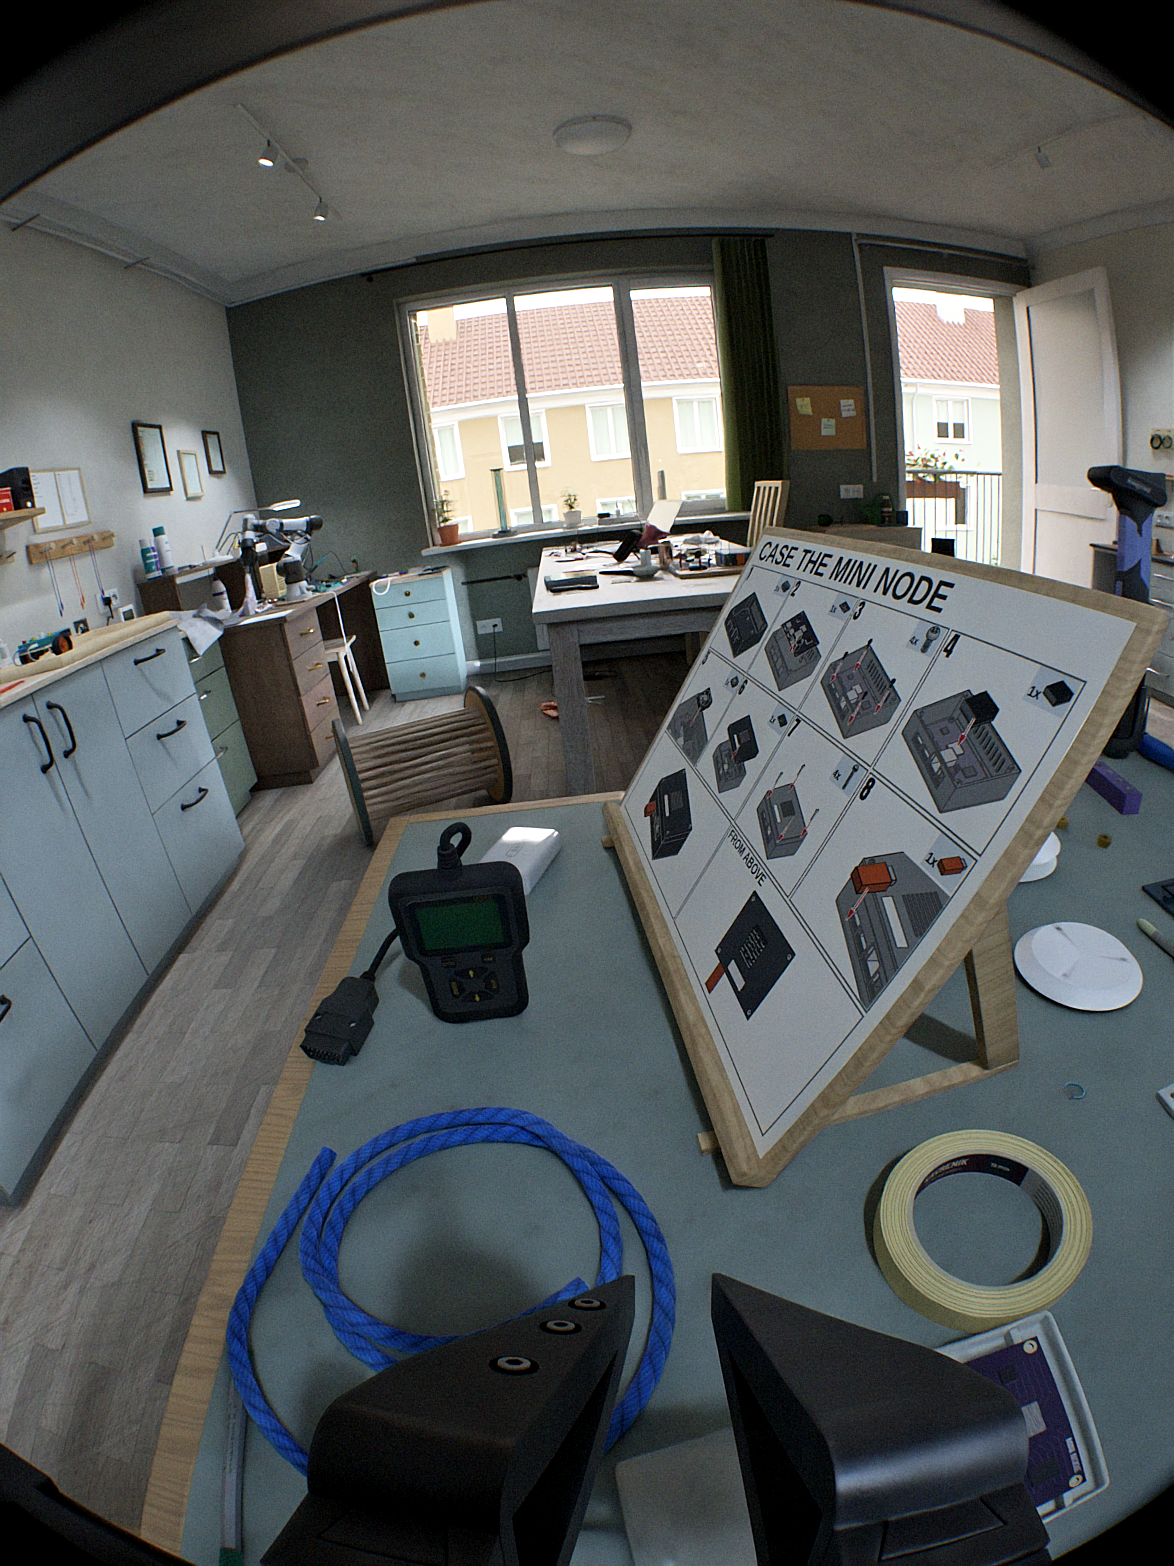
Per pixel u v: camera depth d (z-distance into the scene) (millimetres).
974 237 3086
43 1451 541
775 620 518
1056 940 429
